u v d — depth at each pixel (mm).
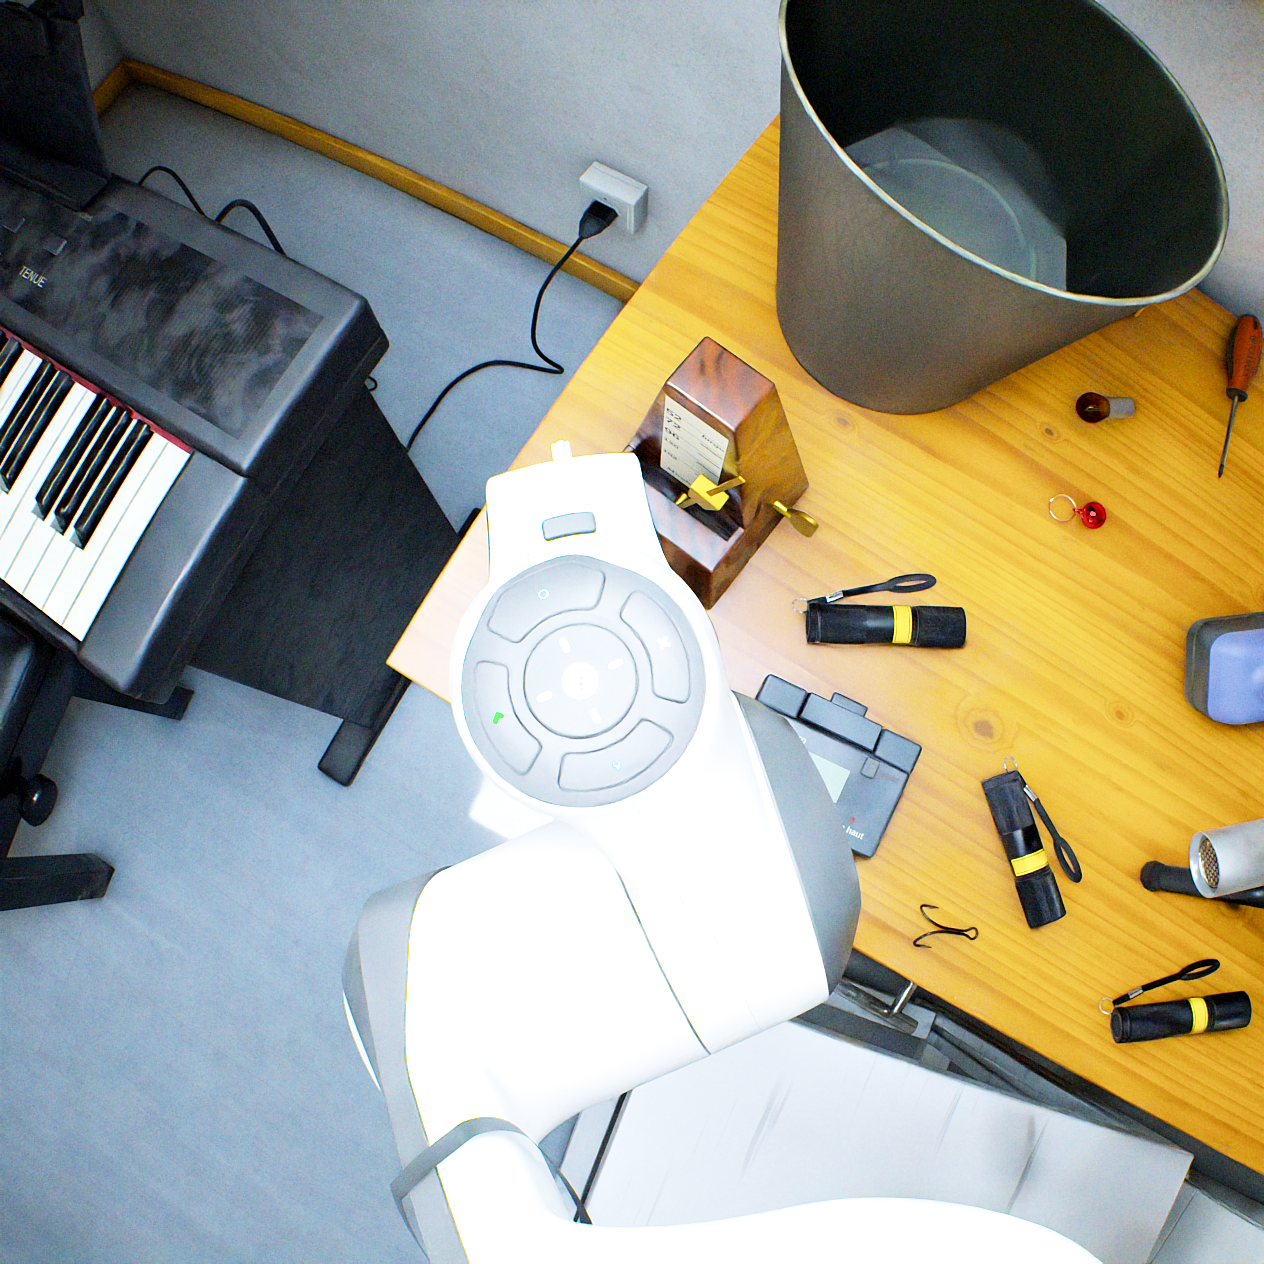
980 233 713
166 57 1348
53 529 698
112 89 1415
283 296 706
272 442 711
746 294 799
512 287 1516
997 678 808
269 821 1447
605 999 366
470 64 1088
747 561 780
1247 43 581
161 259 695
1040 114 641
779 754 385
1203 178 543
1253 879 586
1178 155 558
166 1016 1414
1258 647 760
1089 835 811
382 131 1355
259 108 1418
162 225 696
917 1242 208
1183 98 531
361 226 1492
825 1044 757
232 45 1239
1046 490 819
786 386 799
